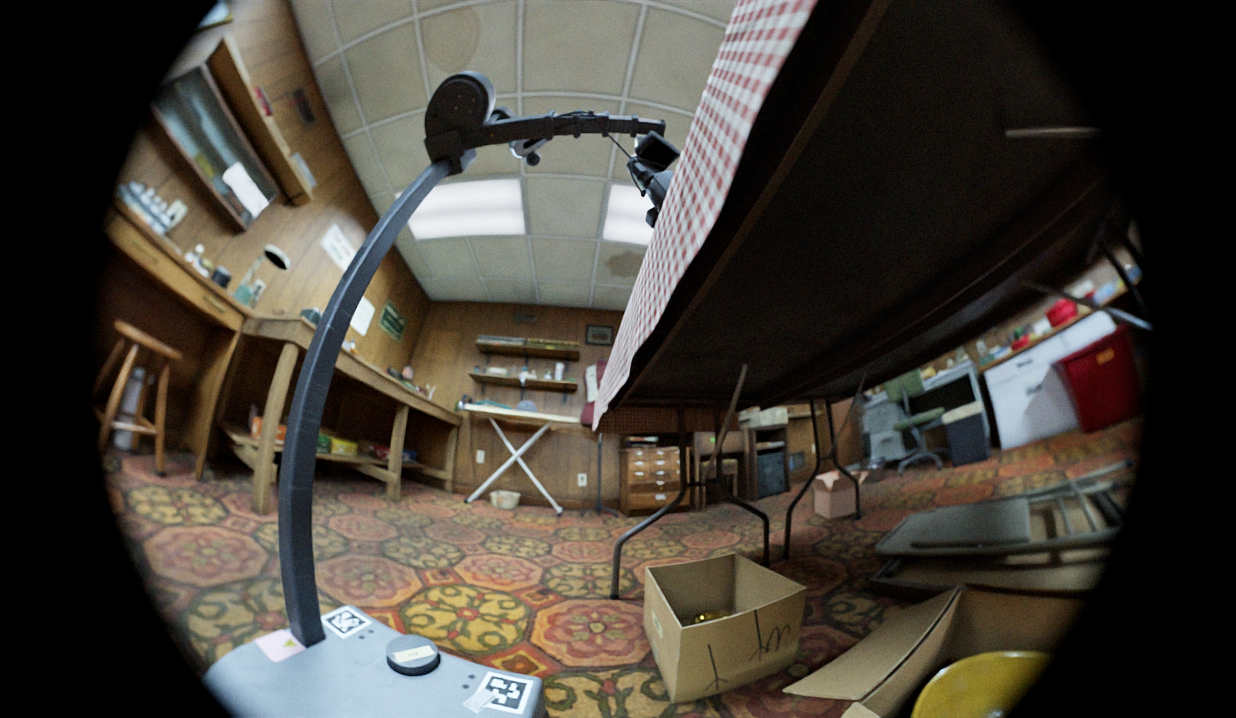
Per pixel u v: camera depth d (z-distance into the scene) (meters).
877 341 0.418
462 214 1.649
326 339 0.178
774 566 0.619
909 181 0.121
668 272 0.214
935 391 1.204
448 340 2.552
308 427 0.141
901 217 0.166
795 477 2.528
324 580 0.176
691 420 1.111
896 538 0.364
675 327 0.387
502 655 0.234
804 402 1.184
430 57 0.499
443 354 2.476
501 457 2.190
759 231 0.254
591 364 2.741
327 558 0.253
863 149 0.120
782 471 2.107
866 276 0.283
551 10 0.442
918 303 0.295
